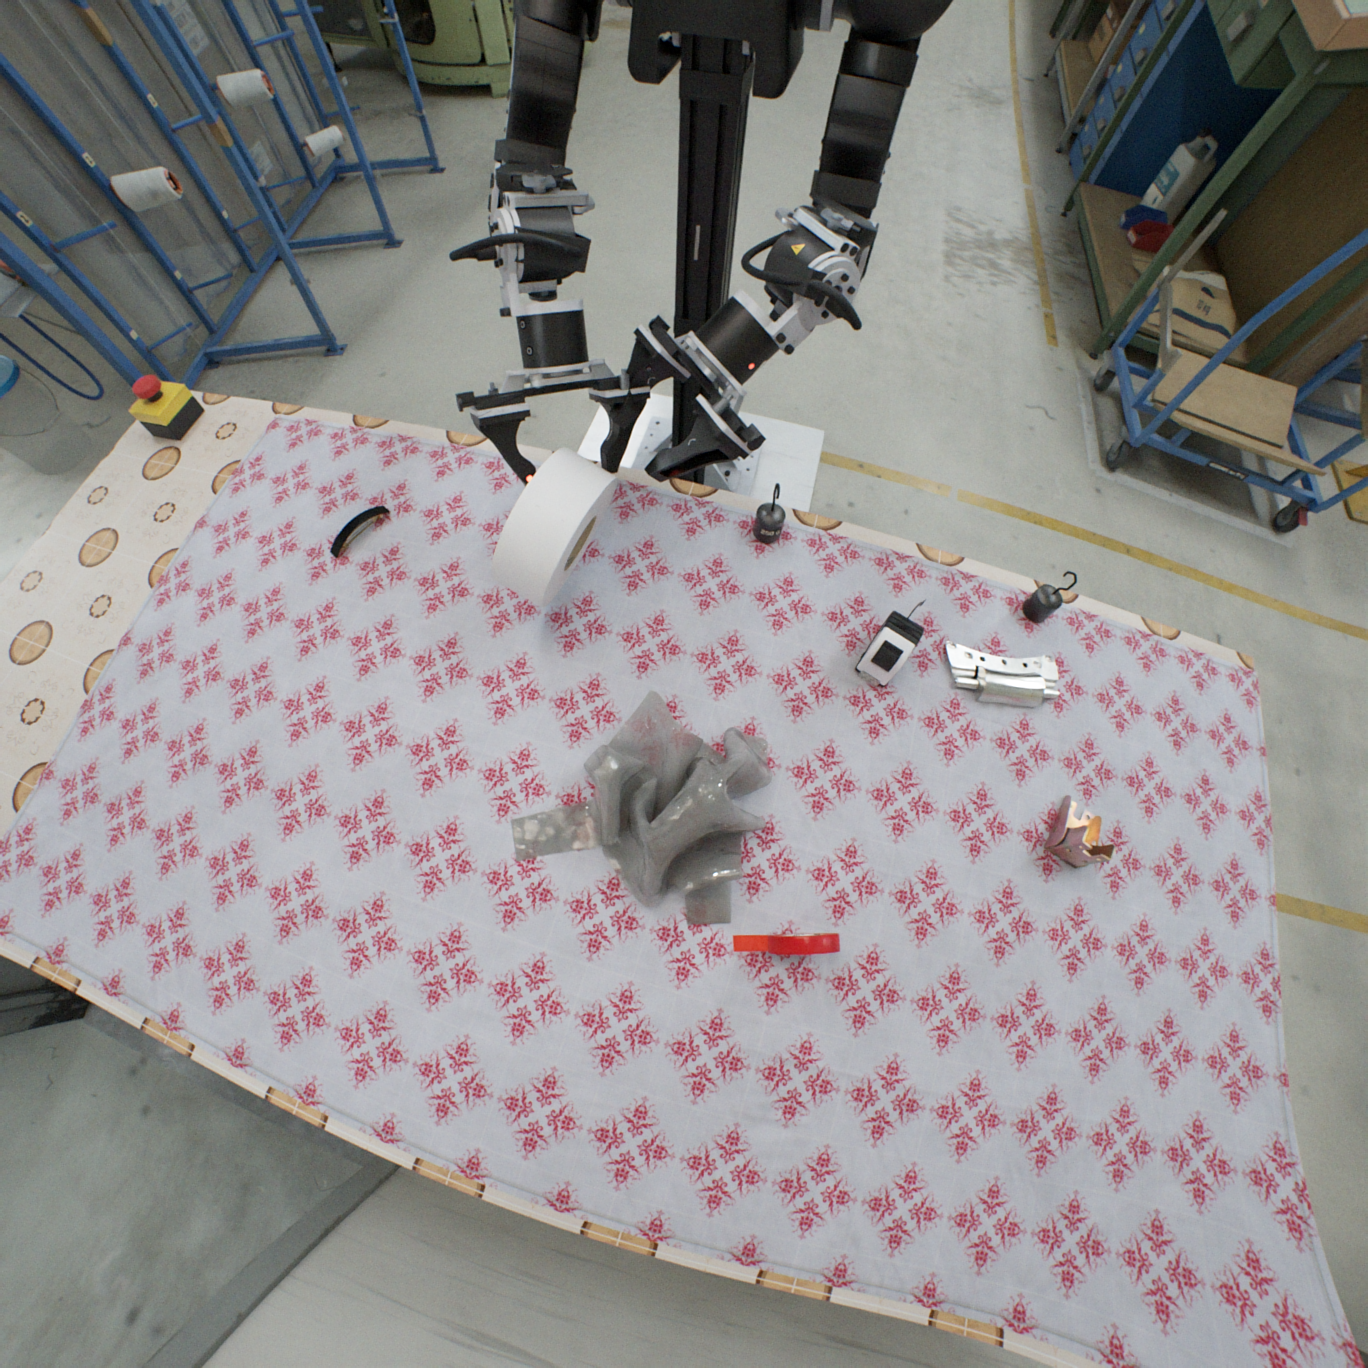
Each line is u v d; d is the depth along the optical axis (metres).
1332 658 1.463
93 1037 1.024
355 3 2.647
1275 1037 0.465
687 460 0.455
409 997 0.480
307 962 0.486
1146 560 1.568
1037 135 2.794
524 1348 0.455
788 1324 0.581
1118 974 0.493
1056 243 2.278
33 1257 0.888
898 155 2.551
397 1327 0.436
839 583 0.650
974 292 2.054
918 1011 0.484
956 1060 0.467
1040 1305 0.387
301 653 0.604
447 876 0.522
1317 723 1.378
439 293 1.962
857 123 0.424
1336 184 1.648
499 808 0.547
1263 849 0.538
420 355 1.819
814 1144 0.442
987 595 0.650
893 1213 0.417
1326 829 1.259
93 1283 0.874
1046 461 1.701
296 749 0.563
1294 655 1.462
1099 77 2.407
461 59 2.585
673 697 0.594
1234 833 0.545
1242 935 0.504
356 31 2.749
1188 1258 0.399
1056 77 3.197
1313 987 1.111
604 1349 0.480
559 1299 0.536
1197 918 0.511
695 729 0.582
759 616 0.631
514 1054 0.466
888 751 0.577
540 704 0.588
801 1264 0.402
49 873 0.500
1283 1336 0.385
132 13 1.587
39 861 0.504
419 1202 0.638
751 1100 0.456
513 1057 0.465
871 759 0.573
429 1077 0.455
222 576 0.641
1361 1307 0.908
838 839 0.543
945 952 0.504
